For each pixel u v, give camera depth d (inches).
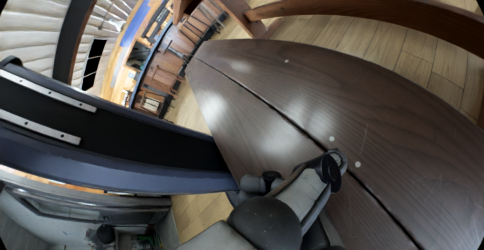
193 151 9.61
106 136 4.70
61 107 2.66
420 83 7.82
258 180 3.05
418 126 2.16
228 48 16.10
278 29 36.56
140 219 49.20
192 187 8.32
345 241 2.94
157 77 98.60
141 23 117.64
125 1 70.33
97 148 4.02
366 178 3.40
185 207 43.11
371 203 2.90
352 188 3.68
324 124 5.40
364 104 4.17
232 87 11.85
